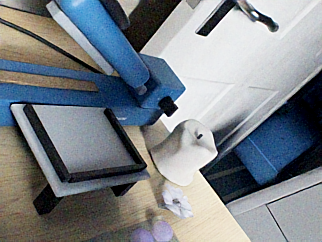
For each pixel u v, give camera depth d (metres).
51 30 0.620
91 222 0.391
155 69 0.538
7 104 0.370
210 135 0.555
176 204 0.481
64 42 0.620
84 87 0.469
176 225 0.479
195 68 0.825
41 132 0.354
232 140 1.590
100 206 0.415
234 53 0.882
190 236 0.482
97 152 0.400
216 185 2.305
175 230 0.470
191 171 0.528
